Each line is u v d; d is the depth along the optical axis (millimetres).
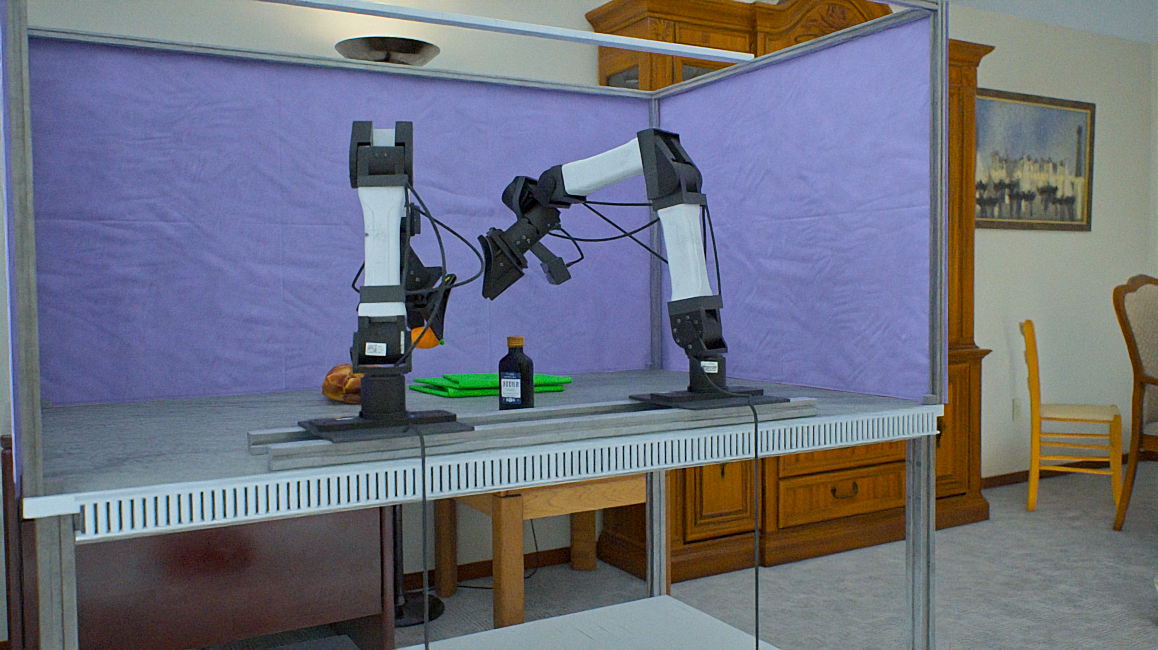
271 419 1697
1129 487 4045
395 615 3068
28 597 2148
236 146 2081
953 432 4199
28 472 1070
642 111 2588
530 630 2349
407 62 3057
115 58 1959
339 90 2186
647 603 2537
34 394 1070
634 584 3443
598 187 1766
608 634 2315
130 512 1095
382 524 2548
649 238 2611
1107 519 4295
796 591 3343
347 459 1259
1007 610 3125
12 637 2125
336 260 2194
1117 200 5469
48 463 1287
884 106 1916
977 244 4879
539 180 1810
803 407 1652
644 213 2602
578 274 2507
